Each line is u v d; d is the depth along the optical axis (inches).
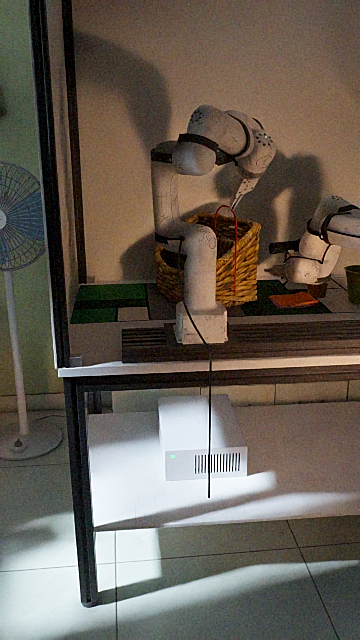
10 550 76.27
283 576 71.57
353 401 95.21
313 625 64.54
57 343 56.22
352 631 63.70
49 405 113.02
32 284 105.55
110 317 71.47
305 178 85.50
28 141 97.81
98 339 64.48
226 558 74.61
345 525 80.43
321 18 78.82
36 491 88.42
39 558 74.85
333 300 77.34
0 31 92.16
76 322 69.82
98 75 78.61
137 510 69.17
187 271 57.81
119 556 75.12
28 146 98.06
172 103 80.58
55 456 97.61
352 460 78.83
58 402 113.03
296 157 84.42
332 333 61.37
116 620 65.47
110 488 73.34
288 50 79.74
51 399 112.67
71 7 75.37
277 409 92.85
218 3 77.12
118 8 76.25
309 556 74.80
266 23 78.41
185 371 58.35
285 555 75.02
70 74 77.42
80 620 65.47
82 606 67.37
